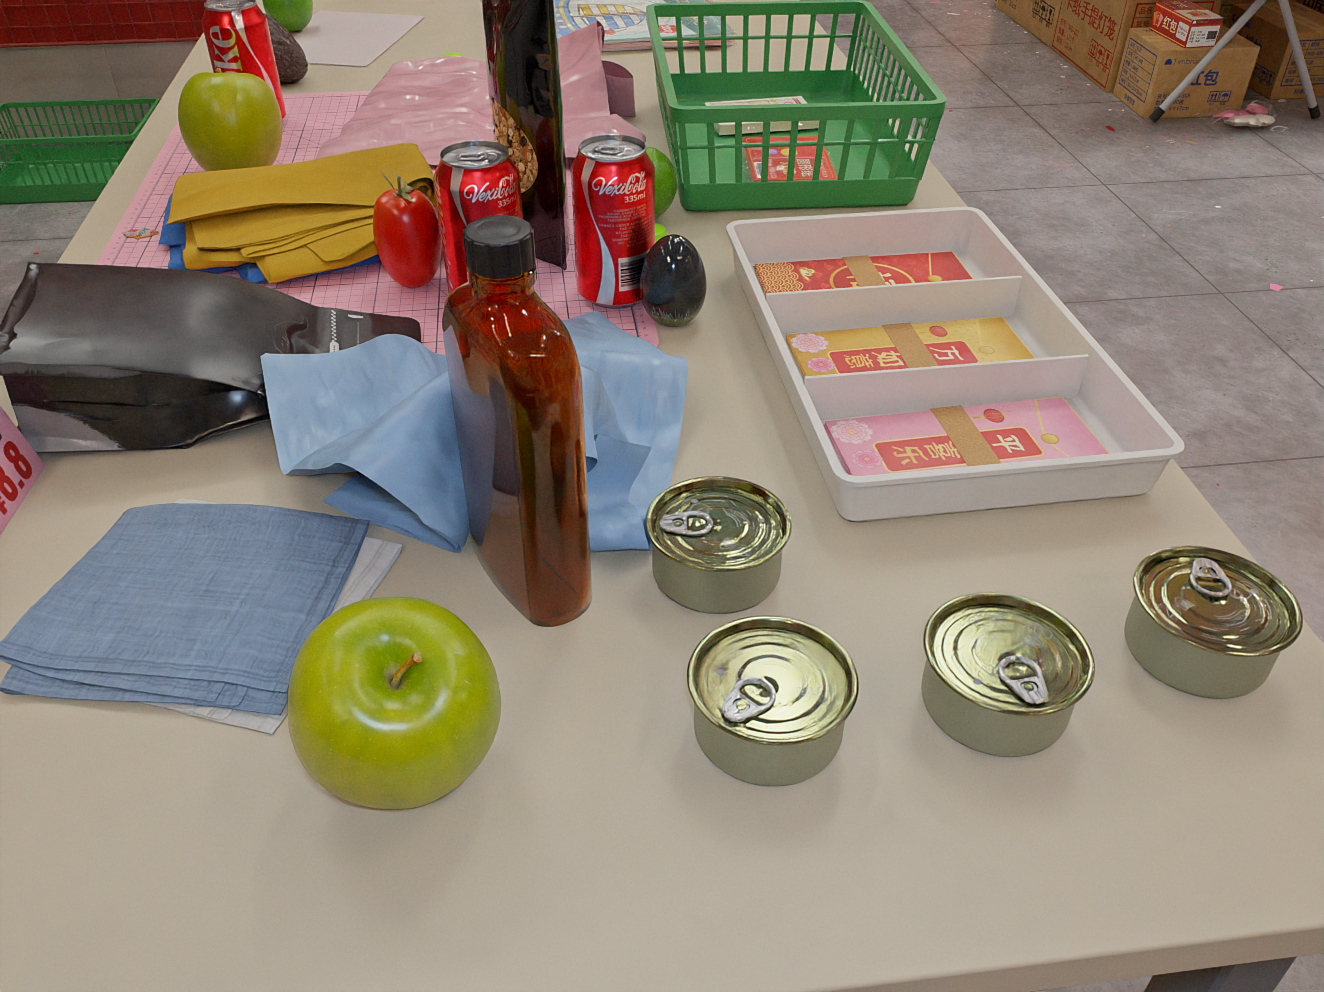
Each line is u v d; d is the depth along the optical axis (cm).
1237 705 56.3
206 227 93.4
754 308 85.3
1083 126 328.1
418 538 65.8
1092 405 76.0
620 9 146.3
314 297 88.4
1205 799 51.9
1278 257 262.5
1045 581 63.4
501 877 48.5
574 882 48.3
